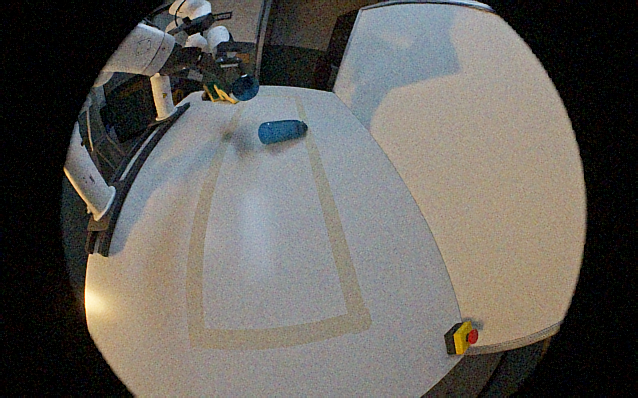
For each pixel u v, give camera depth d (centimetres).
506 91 11.9
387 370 20.0
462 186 32.4
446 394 47.7
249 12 68.0
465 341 19.8
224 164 38.8
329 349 21.7
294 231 33.4
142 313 13.0
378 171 53.4
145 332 11.1
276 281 26.8
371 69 59.2
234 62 31.0
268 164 42.5
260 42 110.7
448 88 28.3
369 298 28.8
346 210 39.9
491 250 23.9
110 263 12.8
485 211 26.1
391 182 51.9
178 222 26.6
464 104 25.6
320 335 22.9
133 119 98.1
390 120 56.3
